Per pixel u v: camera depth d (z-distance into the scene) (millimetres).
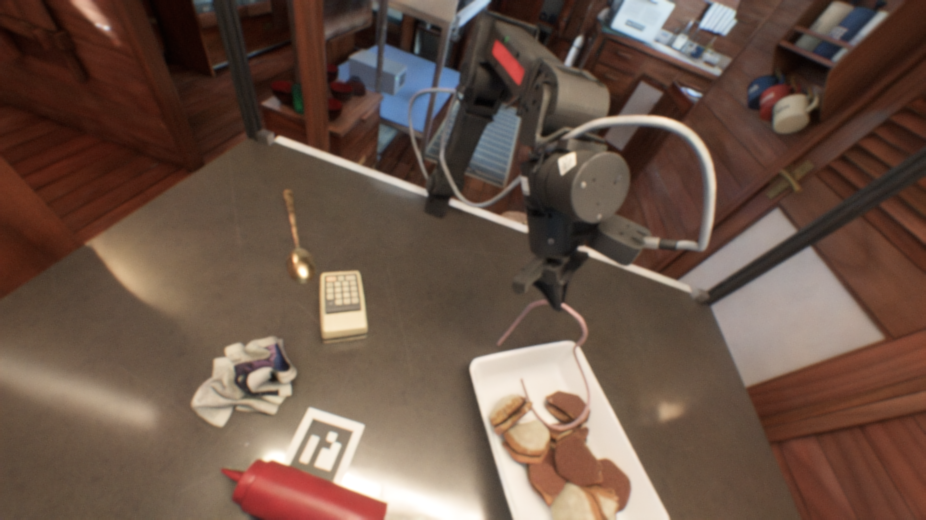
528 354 552
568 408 512
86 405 397
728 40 2902
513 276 750
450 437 489
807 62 1090
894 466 603
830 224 646
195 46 2148
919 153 544
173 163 1659
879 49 817
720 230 1211
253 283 563
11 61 1413
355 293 570
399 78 2343
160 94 1352
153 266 534
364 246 686
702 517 512
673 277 1368
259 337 507
